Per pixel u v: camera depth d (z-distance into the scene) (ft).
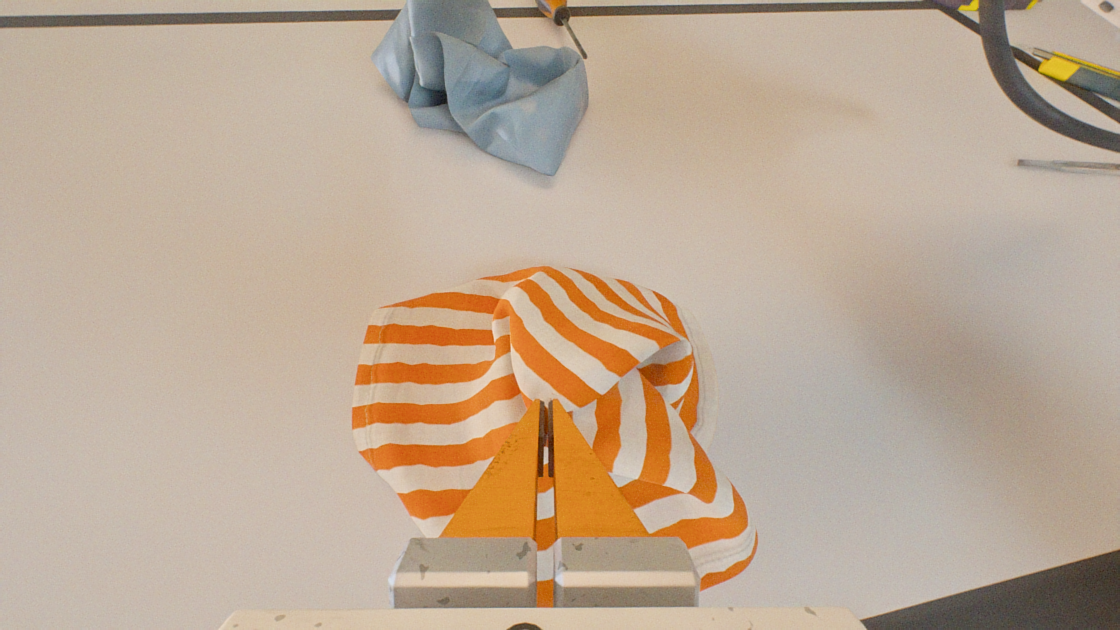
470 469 0.634
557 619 0.225
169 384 0.701
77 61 1.239
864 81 1.428
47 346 0.728
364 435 0.651
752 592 0.579
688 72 1.398
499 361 0.662
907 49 1.589
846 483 0.668
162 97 1.160
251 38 1.371
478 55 0.971
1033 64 1.571
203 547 0.574
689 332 0.809
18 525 0.577
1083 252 1.003
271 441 0.658
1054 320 0.880
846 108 1.321
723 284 0.888
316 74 1.268
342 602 0.548
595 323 0.663
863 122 1.280
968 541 0.630
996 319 0.873
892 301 0.886
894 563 0.608
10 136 1.034
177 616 0.531
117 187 0.954
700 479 0.564
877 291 0.899
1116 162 1.230
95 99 1.138
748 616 0.227
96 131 1.062
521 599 0.254
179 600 0.540
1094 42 1.721
